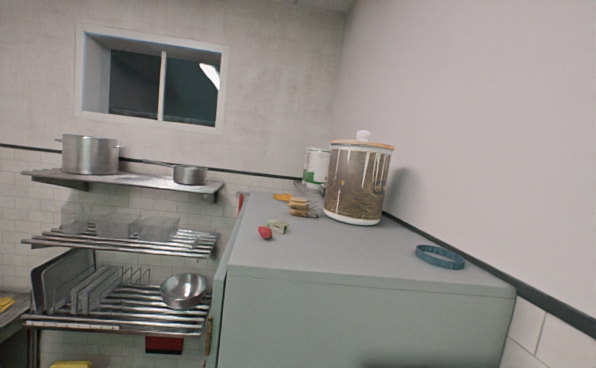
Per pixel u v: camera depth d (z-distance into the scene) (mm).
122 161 1460
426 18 659
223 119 1470
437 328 357
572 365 293
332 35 1452
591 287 284
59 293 1268
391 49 838
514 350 357
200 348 1645
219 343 354
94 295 1475
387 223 656
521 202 370
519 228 368
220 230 1553
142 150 1460
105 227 1407
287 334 342
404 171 682
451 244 492
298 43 1445
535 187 353
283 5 1413
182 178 1220
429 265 402
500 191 404
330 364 353
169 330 1277
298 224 545
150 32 1383
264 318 337
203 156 1489
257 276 328
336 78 1485
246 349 341
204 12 1389
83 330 1199
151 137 1454
